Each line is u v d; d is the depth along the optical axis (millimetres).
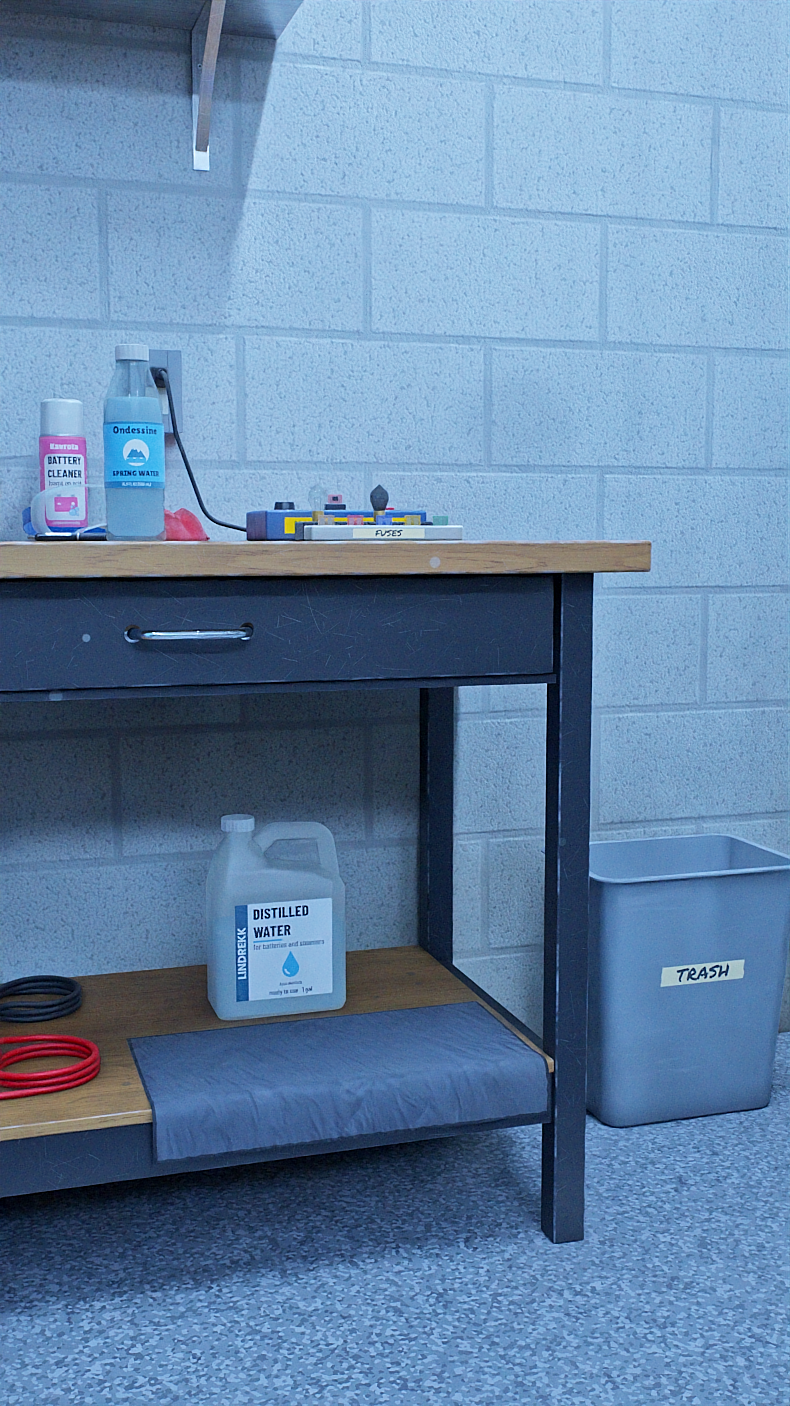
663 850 2372
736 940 2164
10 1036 1868
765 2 2348
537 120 2251
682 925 2130
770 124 2375
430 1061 1773
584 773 1744
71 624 1535
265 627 1601
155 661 1567
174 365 2073
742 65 2348
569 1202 1805
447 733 2219
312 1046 1826
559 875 1750
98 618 1543
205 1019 1933
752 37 2347
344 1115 1689
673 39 2306
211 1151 1642
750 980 2184
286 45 2120
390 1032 1878
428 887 2239
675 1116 2185
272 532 1813
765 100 2367
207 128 2074
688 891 2123
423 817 2246
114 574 1489
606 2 2264
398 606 1646
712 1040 2182
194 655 1580
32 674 1529
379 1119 1702
